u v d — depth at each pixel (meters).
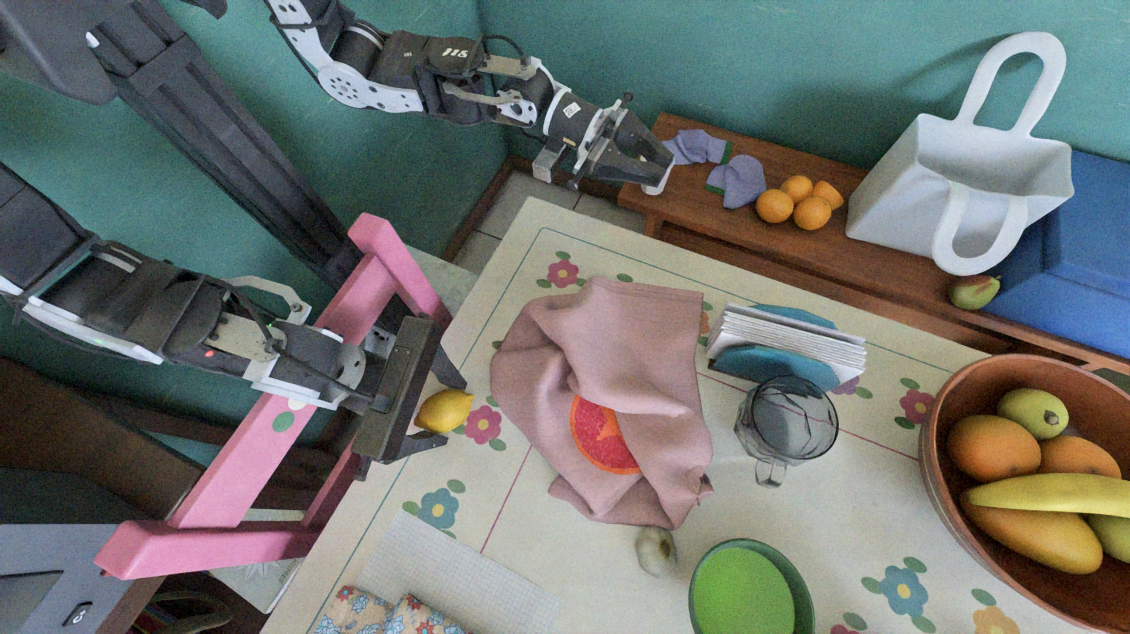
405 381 0.376
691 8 0.977
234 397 0.918
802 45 0.949
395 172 1.123
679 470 0.478
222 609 0.806
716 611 0.422
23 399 0.525
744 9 0.936
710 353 0.552
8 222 0.314
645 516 0.480
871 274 0.979
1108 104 0.821
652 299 0.609
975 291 0.884
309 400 0.373
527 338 0.579
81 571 0.385
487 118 0.552
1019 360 0.482
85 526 0.375
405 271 0.530
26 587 0.347
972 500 0.455
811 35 0.926
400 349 0.388
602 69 1.200
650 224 1.164
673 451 0.482
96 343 0.402
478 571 0.474
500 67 0.505
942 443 0.506
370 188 1.062
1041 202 0.784
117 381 0.702
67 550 0.368
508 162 1.662
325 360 0.368
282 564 0.830
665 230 1.365
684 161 1.128
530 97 0.509
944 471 0.497
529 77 0.503
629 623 0.452
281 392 0.347
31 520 0.343
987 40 0.815
